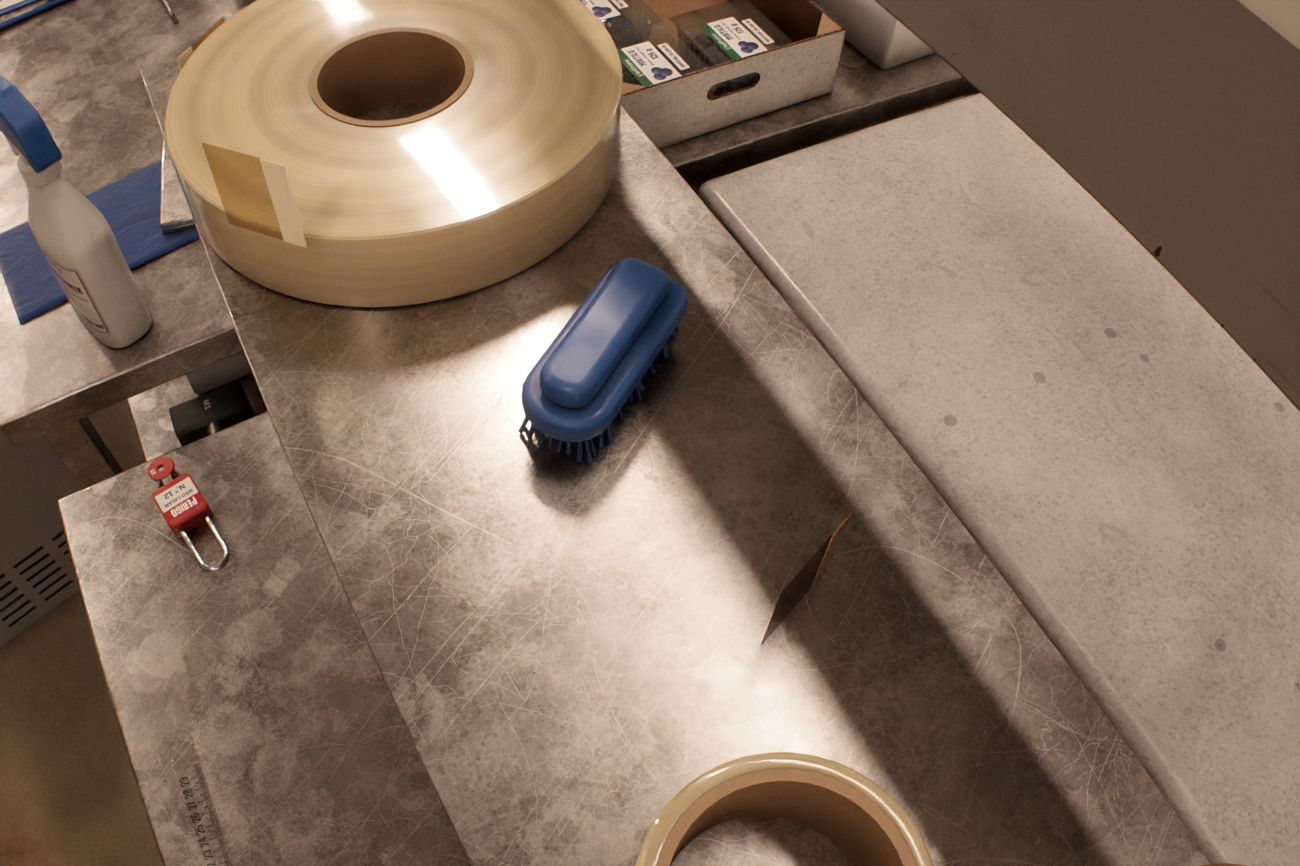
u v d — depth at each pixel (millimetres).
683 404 455
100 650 776
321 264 455
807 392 461
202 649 781
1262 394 971
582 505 426
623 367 427
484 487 429
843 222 1071
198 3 1256
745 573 411
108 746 1577
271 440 889
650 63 1099
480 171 463
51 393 909
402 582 404
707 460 440
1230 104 245
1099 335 1002
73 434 983
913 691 386
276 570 821
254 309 477
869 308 1007
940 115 1180
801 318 1013
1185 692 796
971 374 967
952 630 400
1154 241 290
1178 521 886
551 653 390
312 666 779
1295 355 258
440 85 547
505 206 452
